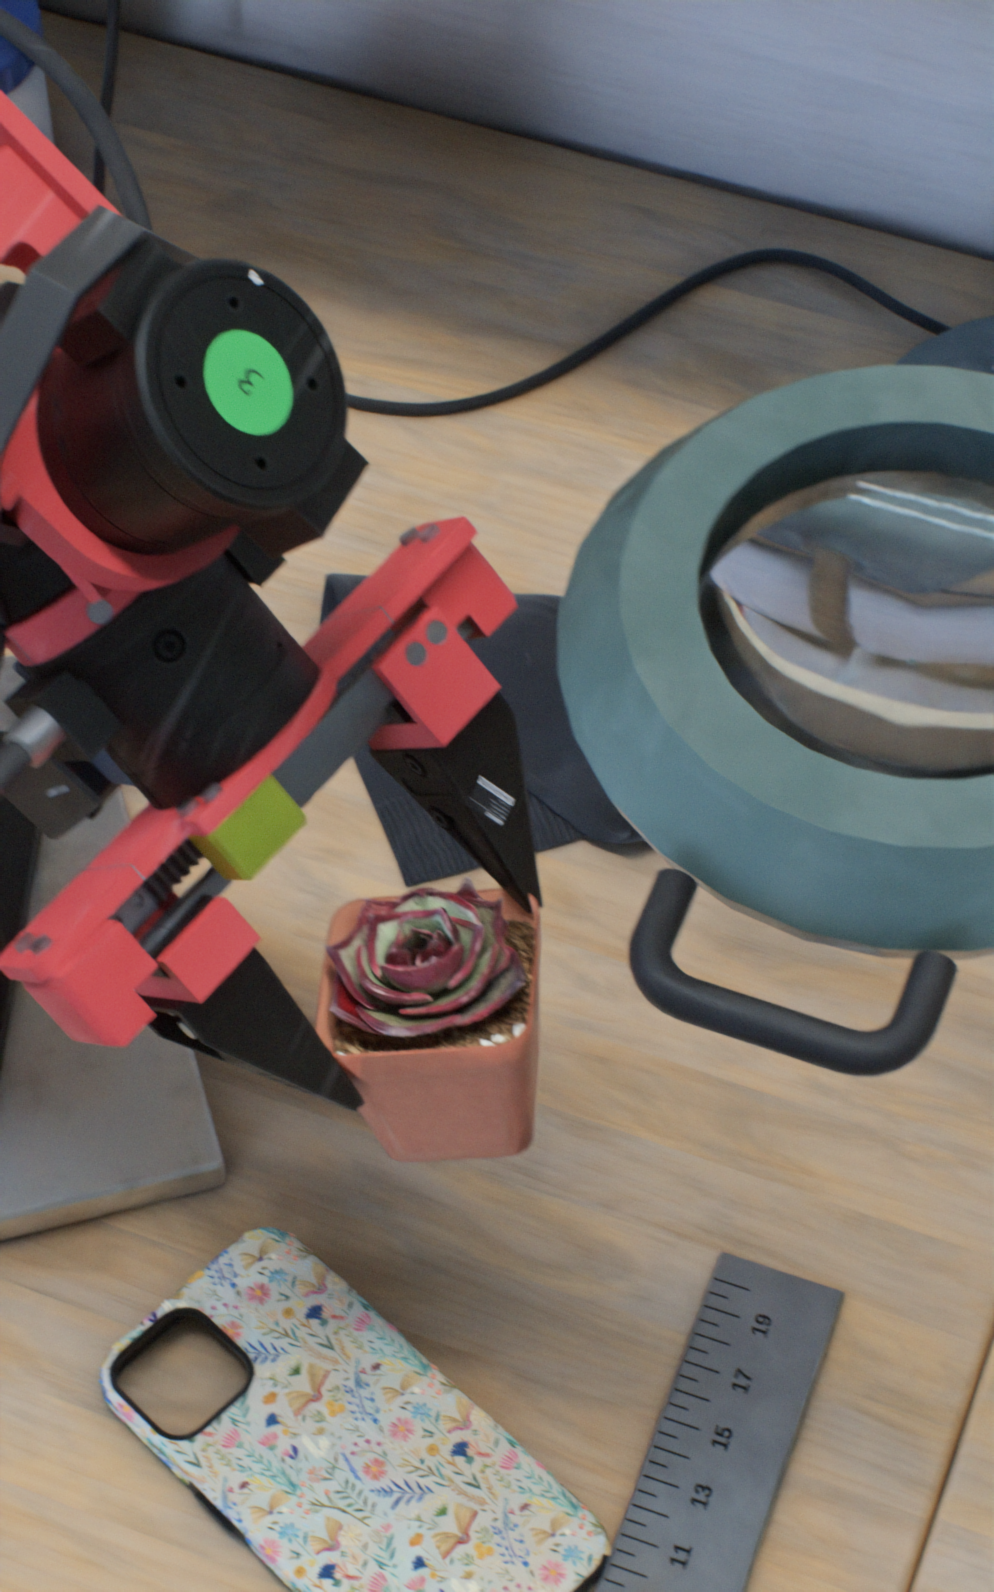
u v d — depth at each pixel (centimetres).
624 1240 98.6
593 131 124.7
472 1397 95.8
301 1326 96.0
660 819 71.4
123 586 73.1
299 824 77.2
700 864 71.0
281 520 70.9
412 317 120.3
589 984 103.7
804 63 117.8
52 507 71.4
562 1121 100.9
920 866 69.2
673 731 70.9
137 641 75.5
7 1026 101.4
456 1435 93.9
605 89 122.7
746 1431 94.5
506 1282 97.9
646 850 106.6
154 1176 98.5
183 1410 95.8
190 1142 99.2
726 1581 91.8
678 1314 97.1
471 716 80.2
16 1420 95.8
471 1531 92.2
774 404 75.9
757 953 104.2
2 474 70.2
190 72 128.1
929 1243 98.2
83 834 105.7
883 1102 101.0
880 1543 92.9
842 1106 101.0
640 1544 92.5
